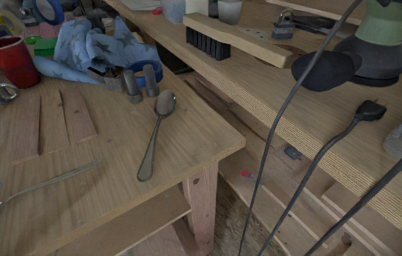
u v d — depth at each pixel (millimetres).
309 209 751
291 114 303
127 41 544
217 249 947
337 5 613
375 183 221
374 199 230
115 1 861
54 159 326
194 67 481
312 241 672
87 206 268
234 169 886
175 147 340
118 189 285
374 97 331
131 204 278
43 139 358
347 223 693
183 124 381
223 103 1230
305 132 277
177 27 598
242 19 645
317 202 768
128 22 911
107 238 480
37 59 475
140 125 381
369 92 342
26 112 411
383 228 660
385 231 653
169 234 652
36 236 241
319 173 840
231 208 1090
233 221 1040
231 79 378
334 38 520
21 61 443
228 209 1086
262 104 329
